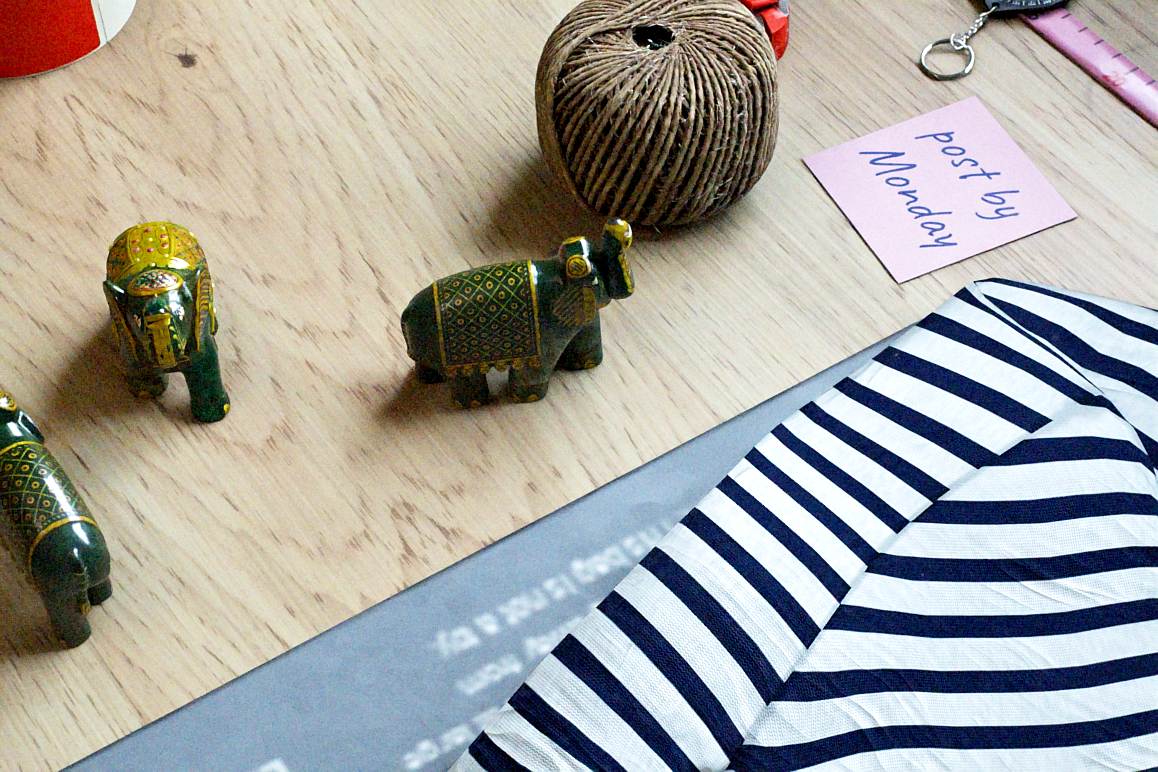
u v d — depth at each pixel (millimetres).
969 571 930
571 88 1036
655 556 903
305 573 968
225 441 1010
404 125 1117
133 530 985
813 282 1048
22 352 1045
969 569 931
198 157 1111
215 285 1063
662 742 868
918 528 937
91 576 931
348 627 951
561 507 981
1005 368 981
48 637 956
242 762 917
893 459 952
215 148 1114
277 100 1131
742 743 879
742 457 992
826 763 886
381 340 1039
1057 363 985
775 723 885
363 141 1112
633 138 1024
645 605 889
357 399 1020
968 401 969
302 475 998
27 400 1029
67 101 1136
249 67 1145
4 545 955
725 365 1022
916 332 997
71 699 938
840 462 948
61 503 927
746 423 1003
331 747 919
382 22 1159
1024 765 885
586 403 1013
